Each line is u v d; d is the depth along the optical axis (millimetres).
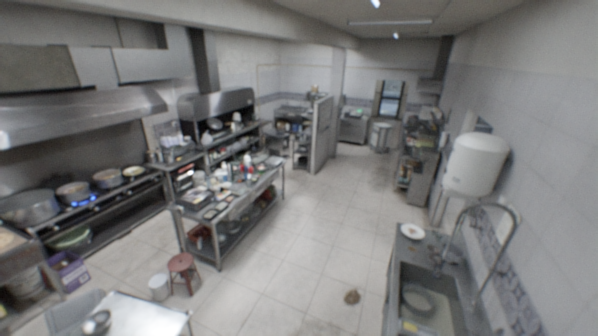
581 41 1427
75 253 3348
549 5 1858
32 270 2871
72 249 3266
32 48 2602
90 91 3143
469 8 2675
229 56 6120
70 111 2822
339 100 6297
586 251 1111
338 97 6279
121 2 1270
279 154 6755
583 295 1083
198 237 3510
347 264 3473
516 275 1581
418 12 2977
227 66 6121
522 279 1514
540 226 1448
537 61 1860
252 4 2263
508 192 1886
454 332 2033
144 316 1896
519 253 1596
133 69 3591
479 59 3377
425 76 7030
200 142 5245
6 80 2476
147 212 4299
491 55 2920
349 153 7433
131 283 3109
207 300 2919
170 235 3932
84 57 3027
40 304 2834
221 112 5571
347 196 5153
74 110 2858
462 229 2698
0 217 2766
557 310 1206
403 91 10924
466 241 2517
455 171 2107
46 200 2908
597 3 1364
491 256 1947
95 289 2103
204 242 3504
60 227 3028
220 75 5954
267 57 7774
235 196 3450
